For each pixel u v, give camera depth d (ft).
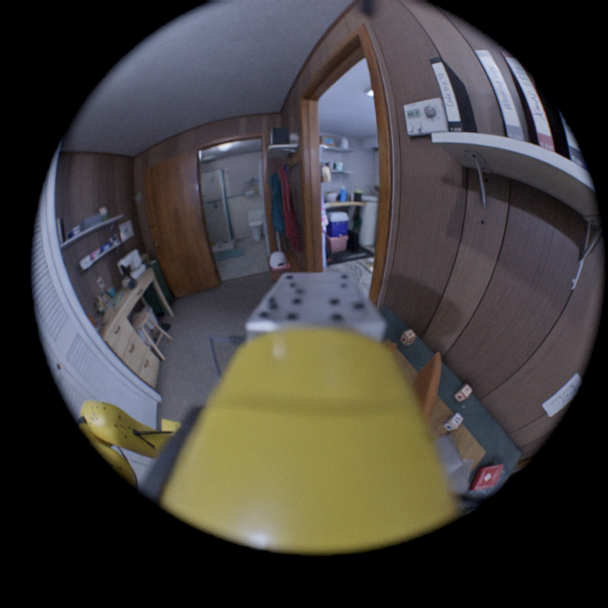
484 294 0.655
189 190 4.681
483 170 0.439
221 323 5.014
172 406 1.726
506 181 0.326
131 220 3.339
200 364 3.335
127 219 3.025
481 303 0.677
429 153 0.803
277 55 1.067
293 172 4.446
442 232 0.954
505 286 0.482
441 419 0.518
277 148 3.562
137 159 2.467
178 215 4.835
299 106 2.660
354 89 2.844
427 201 1.009
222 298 6.325
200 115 2.772
